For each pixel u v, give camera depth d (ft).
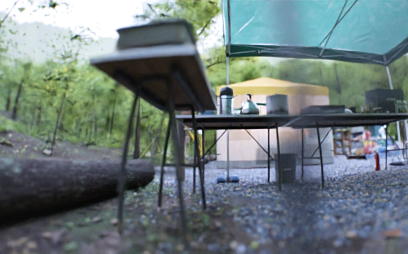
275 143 15.371
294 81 0.472
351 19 8.279
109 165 4.337
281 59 0.510
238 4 7.194
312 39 9.448
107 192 4.008
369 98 7.423
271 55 9.747
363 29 8.656
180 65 2.417
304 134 0.444
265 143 15.387
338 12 8.053
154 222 2.978
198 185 7.103
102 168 3.917
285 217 3.289
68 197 2.681
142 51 2.069
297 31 0.504
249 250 2.086
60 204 2.521
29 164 2.059
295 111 0.438
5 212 1.370
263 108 15.969
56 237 1.645
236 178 7.894
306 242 0.391
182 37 2.431
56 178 2.470
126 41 2.395
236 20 8.224
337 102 0.289
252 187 6.734
